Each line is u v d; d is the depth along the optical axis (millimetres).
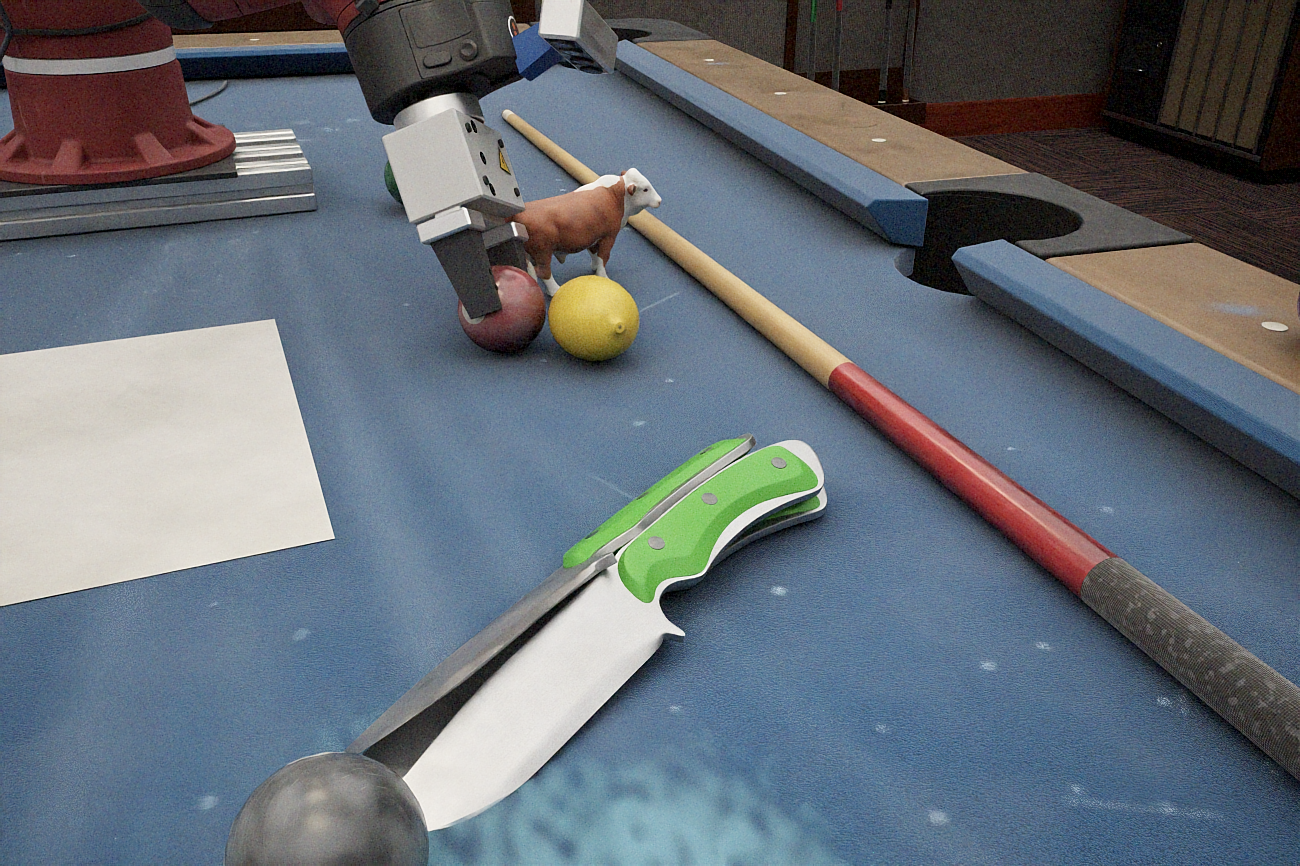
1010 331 738
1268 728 379
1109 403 641
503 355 701
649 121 1328
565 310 662
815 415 626
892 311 771
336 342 719
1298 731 371
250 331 734
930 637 448
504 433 606
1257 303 667
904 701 414
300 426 611
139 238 914
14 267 849
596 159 1160
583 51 650
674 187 1062
